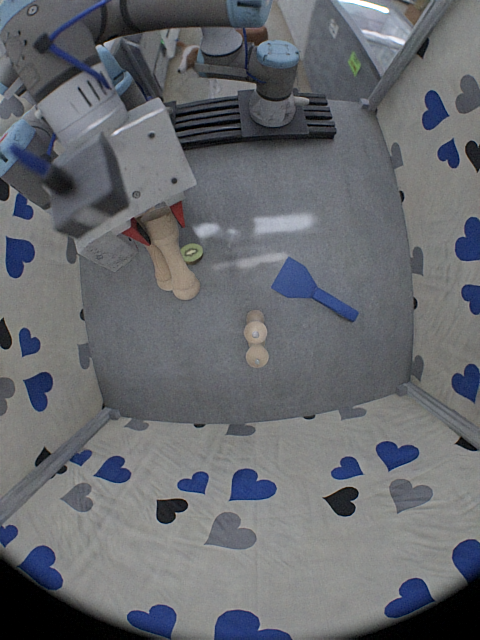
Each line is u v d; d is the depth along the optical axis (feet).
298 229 1.798
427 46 0.787
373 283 1.777
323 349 1.761
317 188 1.810
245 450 1.365
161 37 3.868
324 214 1.801
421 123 1.251
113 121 0.417
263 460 1.237
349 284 1.779
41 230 1.308
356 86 2.728
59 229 0.286
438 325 1.408
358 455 1.103
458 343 1.157
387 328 1.761
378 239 1.790
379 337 1.759
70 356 1.483
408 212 1.726
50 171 0.232
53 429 0.997
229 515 0.746
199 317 1.780
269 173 1.817
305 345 1.764
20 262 1.076
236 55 1.056
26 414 0.807
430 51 0.791
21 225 1.085
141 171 0.560
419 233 1.612
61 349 1.392
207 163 1.825
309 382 1.751
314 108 1.704
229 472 1.127
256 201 1.809
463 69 0.619
